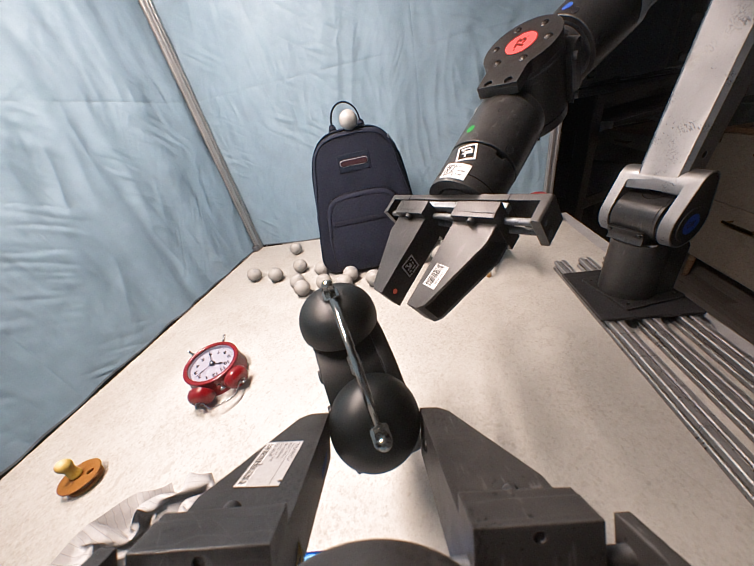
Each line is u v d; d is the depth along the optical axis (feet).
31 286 1.438
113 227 1.826
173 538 0.226
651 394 1.051
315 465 0.377
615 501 0.813
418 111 2.436
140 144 2.058
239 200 2.960
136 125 2.036
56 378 1.480
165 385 1.581
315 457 0.378
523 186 2.694
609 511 0.798
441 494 0.340
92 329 1.668
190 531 0.232
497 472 0.323
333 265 2.299
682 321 1.242
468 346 1.416
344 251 2.159
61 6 1.670
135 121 2.031
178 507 0.963
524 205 0.577
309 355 1.574
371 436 0.419
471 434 0.406
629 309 1.304
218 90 2.489
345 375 0.536
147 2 2.139
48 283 1.497
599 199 4.069
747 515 0.742
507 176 0.679
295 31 2.223
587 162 3.614
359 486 0.968
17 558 0.973
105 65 1.870
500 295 1.717
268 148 2.697
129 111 1.996
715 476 0.820
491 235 0.580
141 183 2.041
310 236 3.174
